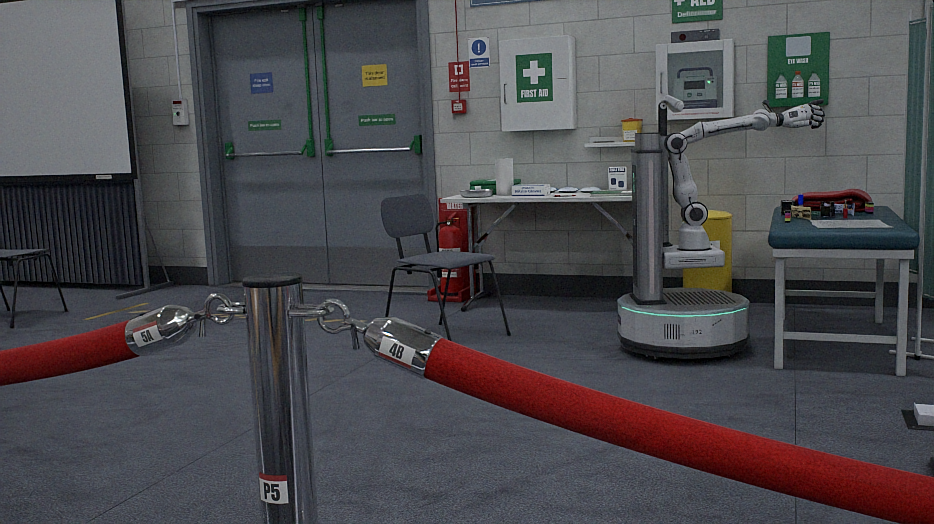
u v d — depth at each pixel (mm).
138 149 6861
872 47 4913
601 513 2507
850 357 4038
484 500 2627
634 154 4155
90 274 6800
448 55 5824
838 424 3160
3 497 2794
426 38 5847
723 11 5167
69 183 6732
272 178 6642
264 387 744
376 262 6425
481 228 5674
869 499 588
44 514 2652
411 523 2491
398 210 4735
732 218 5321
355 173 6381
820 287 5197
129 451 3170
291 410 750
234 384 3994
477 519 2500
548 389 665
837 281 5158
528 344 4524
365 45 6202
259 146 6642
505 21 5650
